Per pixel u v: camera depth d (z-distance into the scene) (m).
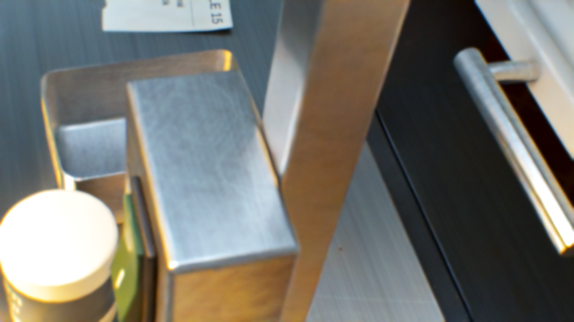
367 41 0.222
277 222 0.250
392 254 0.613
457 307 1.031
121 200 0.572
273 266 0.248
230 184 0.257
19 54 0.685
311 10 0.214
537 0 0.684
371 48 0.225
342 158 0.261
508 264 1.078
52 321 0.502
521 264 1.081
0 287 0.552
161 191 0.251
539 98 0.666
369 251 0.612
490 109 0.624
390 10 0.216
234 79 0.285
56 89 0.612
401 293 0.593
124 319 0.282
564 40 0.657
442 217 1.111
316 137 0.249
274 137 0.262
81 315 0.505
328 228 0.291
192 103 0.276
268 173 0.262
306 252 0.299
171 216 0.246
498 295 1.046
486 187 1.155
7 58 0.680
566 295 1.061
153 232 0.256
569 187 2.433
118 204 0.574
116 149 0.635
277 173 0.264
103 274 0.491
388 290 0.593
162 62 0.626
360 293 0.588
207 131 0.269
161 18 0.735
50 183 0.609
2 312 0.541
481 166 1.178
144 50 0.708
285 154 0.253
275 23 0.754
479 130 1.222
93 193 0.556
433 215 1.111
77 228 0.494
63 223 0.495
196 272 0.239
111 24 0.722
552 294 1.059
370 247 0.614
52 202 0.503
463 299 1.063
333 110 0.241
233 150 0.265
